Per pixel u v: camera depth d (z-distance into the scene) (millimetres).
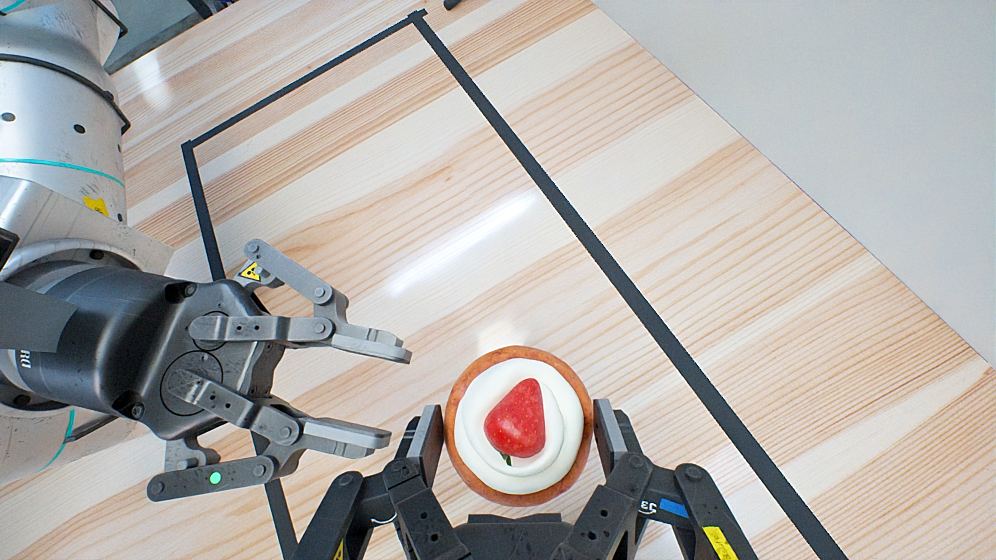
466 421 175
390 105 613
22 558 462
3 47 299
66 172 312
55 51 321
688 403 389
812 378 376
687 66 502
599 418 173
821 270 409
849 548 326
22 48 305
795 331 393
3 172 289
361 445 183
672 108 514
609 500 124
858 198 386
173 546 433
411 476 147
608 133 519
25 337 164
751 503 350
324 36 707
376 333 203
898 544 321
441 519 122
